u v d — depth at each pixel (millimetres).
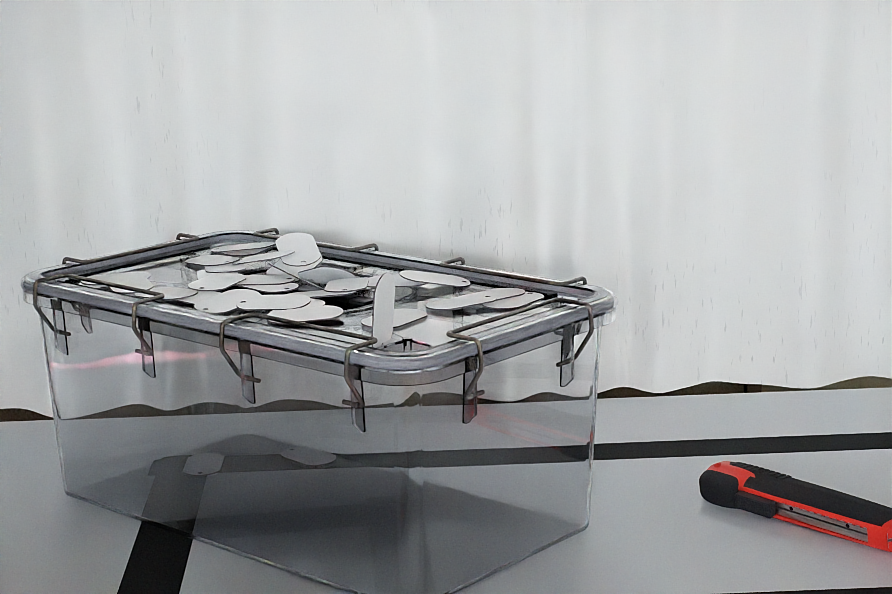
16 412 1561
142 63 1396
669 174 1440
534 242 1457
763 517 1181
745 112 1444
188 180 1437
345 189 1418
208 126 1419
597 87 1427
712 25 1432
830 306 1475
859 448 1320
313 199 1434
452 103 1430
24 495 1261
